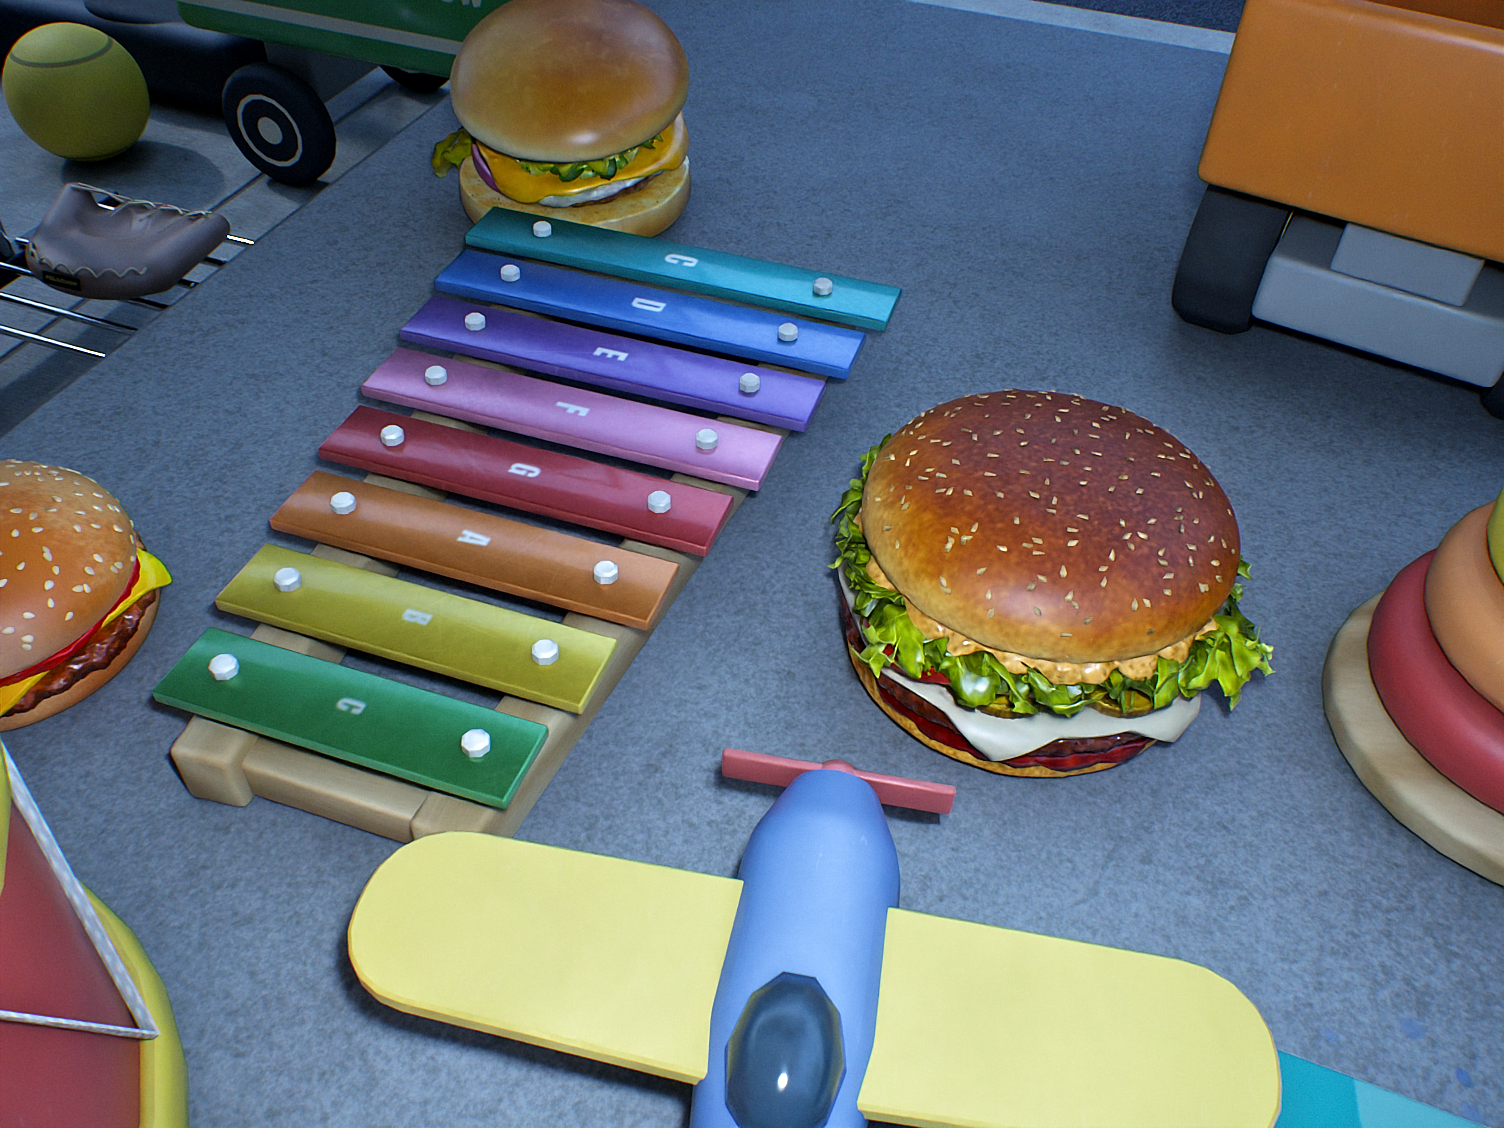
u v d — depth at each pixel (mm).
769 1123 250
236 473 491
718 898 300
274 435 508
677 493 435
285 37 1972
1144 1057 275
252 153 2136
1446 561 378
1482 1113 325
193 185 2156
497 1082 324
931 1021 279
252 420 515
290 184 2168
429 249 613
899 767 399
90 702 408
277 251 608
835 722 411
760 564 463
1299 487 502
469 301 582
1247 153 472
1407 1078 331
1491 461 517
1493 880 369
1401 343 500
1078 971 289
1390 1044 338
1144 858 377
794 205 654
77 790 384
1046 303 593
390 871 303
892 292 530
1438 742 370
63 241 1632
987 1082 270
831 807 309
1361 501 497
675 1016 279
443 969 285
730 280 533
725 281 532
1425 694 373
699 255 547
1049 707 354
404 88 2451
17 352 1800
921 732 388
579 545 415
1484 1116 324
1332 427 531
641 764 397
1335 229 522
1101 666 354
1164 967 290
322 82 2113
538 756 374
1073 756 380
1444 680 372
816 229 637
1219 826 386
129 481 486
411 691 369
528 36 577
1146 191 675
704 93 747
